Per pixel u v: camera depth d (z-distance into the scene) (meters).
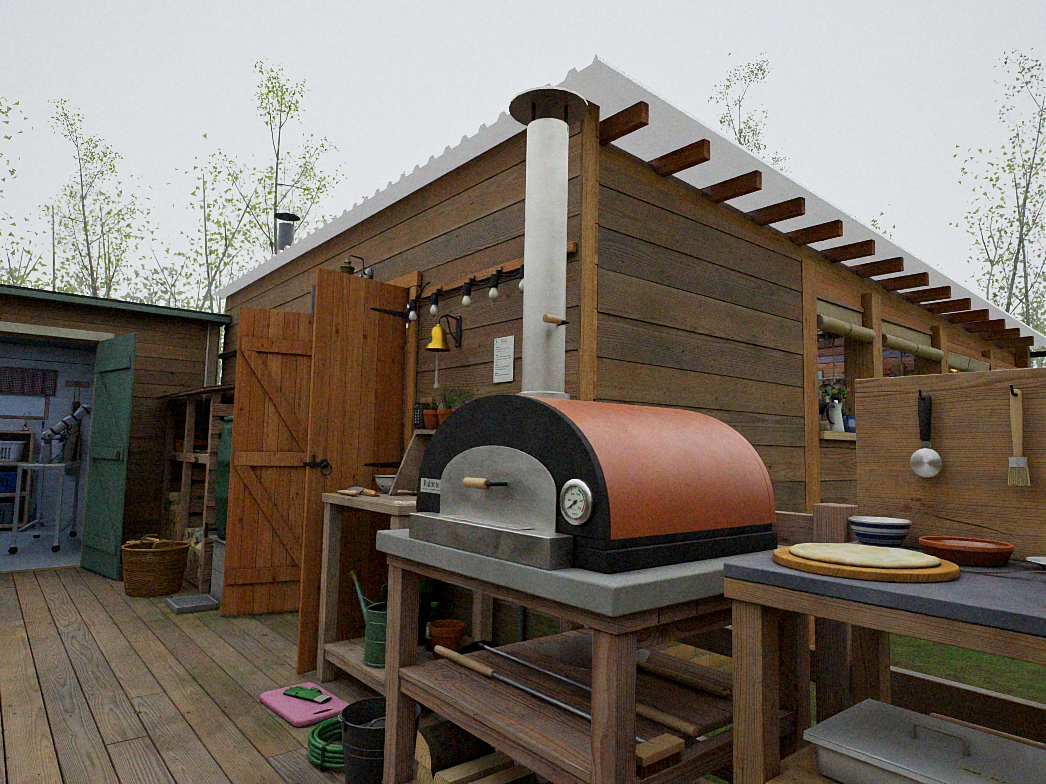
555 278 1.808
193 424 5.590
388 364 3.640
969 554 1.345
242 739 2.501
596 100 2.827
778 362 3.706
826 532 1.856
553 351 1.788
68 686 2.995
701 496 1.635
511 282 3.078
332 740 2.508
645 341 2.984
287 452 4.421
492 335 3.161
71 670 3.202
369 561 3.494
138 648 3.565
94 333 5.917
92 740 2.463
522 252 3.029
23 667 3.231
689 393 3.165
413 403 3.653
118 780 2.211
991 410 1.494
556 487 1.525
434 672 1.906
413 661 1.973
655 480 1.543
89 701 2.828
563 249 1.834
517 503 1.618
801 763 1.330
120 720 2.644
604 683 1.318
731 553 1.675
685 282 3.194
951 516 1.540
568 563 1.453
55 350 8.631
